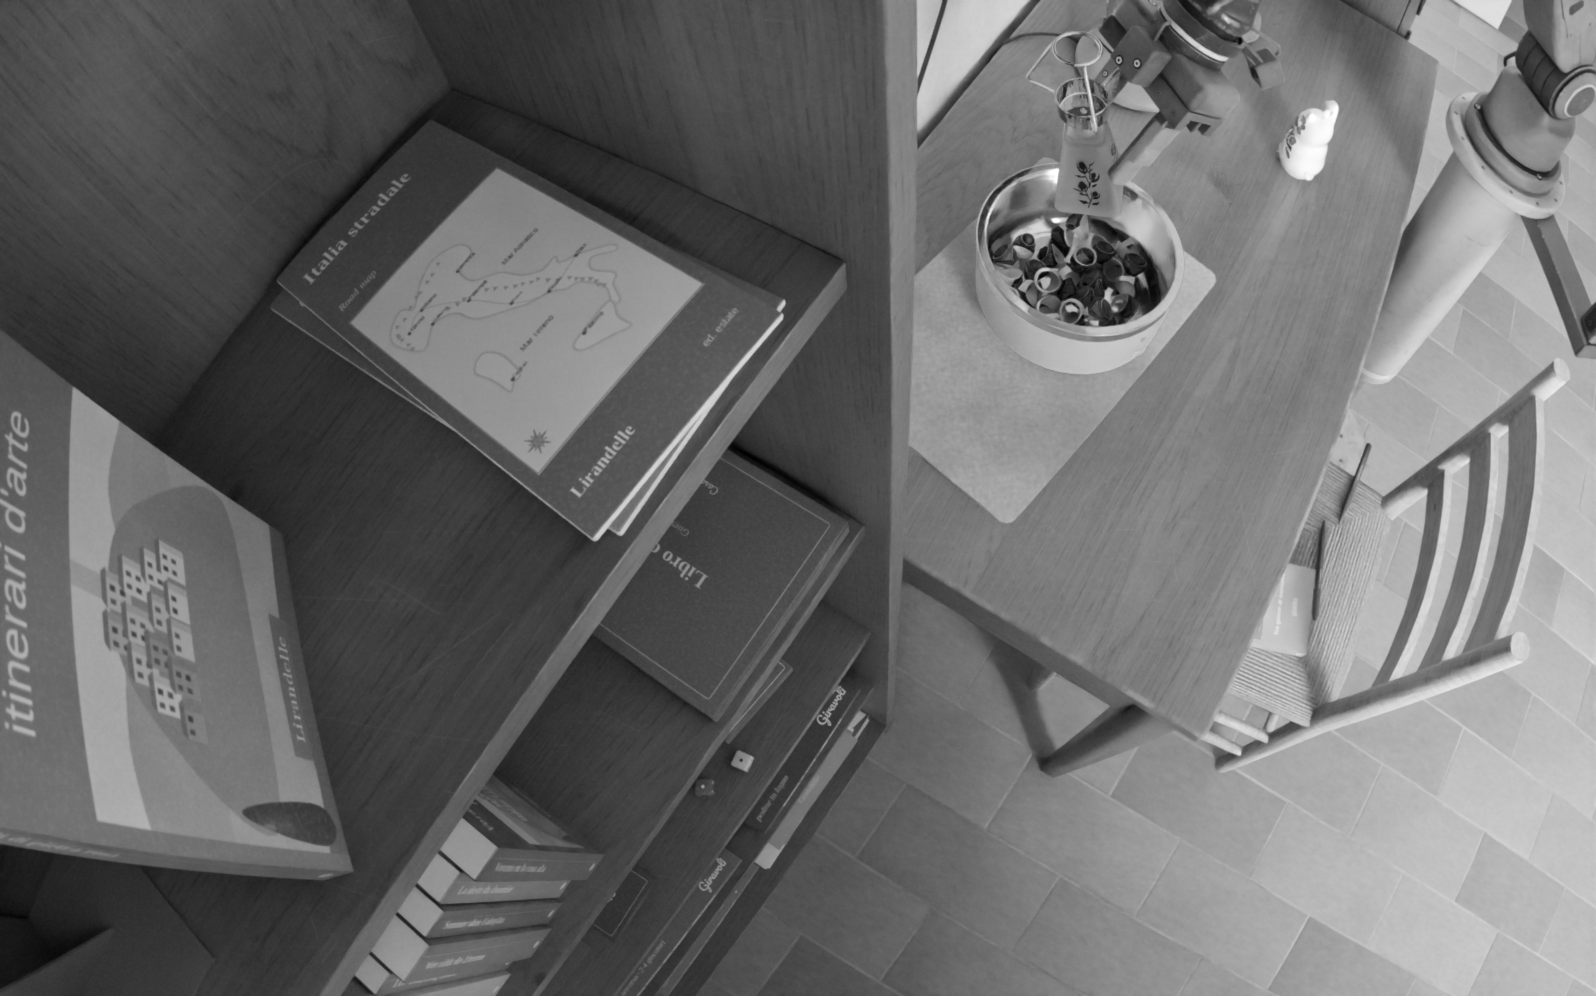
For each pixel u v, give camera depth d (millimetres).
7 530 175
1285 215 944
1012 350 910
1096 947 1362
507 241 370
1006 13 1070
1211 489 843
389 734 310
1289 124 992
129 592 225
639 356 343
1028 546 844
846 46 249
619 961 815
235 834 233
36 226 259
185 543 266
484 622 321
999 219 897
